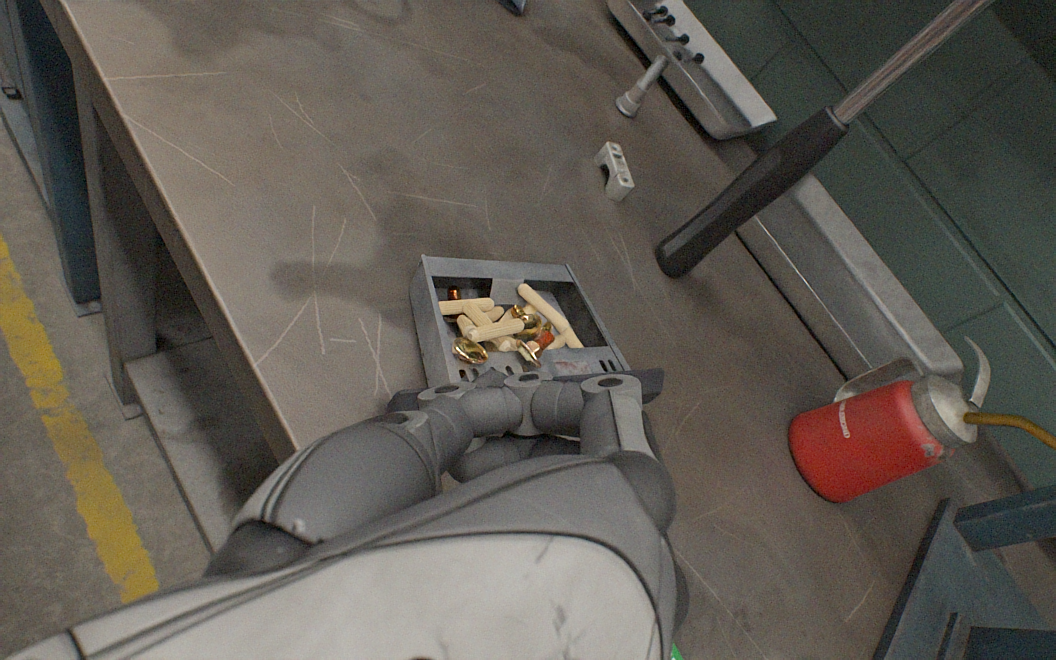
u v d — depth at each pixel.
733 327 0.505
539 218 0.437
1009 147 0.607
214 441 0.888
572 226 0.453
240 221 0.304
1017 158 0.606
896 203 0.694
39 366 0.964
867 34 0.663
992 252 0.644
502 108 0.481
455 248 0.376
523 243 0.413
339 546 0.082
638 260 0.478
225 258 0.290
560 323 0.353
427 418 0.137
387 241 0.349
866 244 0.685
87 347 1.014
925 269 0.694
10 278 1.003
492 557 0.083
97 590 0.868
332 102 0.381
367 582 0.076
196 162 0.307
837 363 0.563
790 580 0.391
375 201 0.360
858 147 0.704
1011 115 0.599
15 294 0.995
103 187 0.577
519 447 0.175
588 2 0.679
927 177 0.665
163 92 0.318
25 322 0.983
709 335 0.480
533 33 0.572
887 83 0.346
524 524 0.088
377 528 0.086
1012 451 0.688
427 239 0.367
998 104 0.603
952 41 0.613
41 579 0.842
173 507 0.968
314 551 0.081
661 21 0.722
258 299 0.289
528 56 0.545
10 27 0.656
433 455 0.137
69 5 0.313
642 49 0.663
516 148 0.464
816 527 0.432
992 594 0.494
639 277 0.467
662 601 0.102
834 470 0.433
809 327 0.570
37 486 0.889
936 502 0.543
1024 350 0.651
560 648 0.085
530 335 0.343
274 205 0.320
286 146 0.344
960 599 0.465
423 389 0.267
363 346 0.307
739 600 0.358
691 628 0.330
